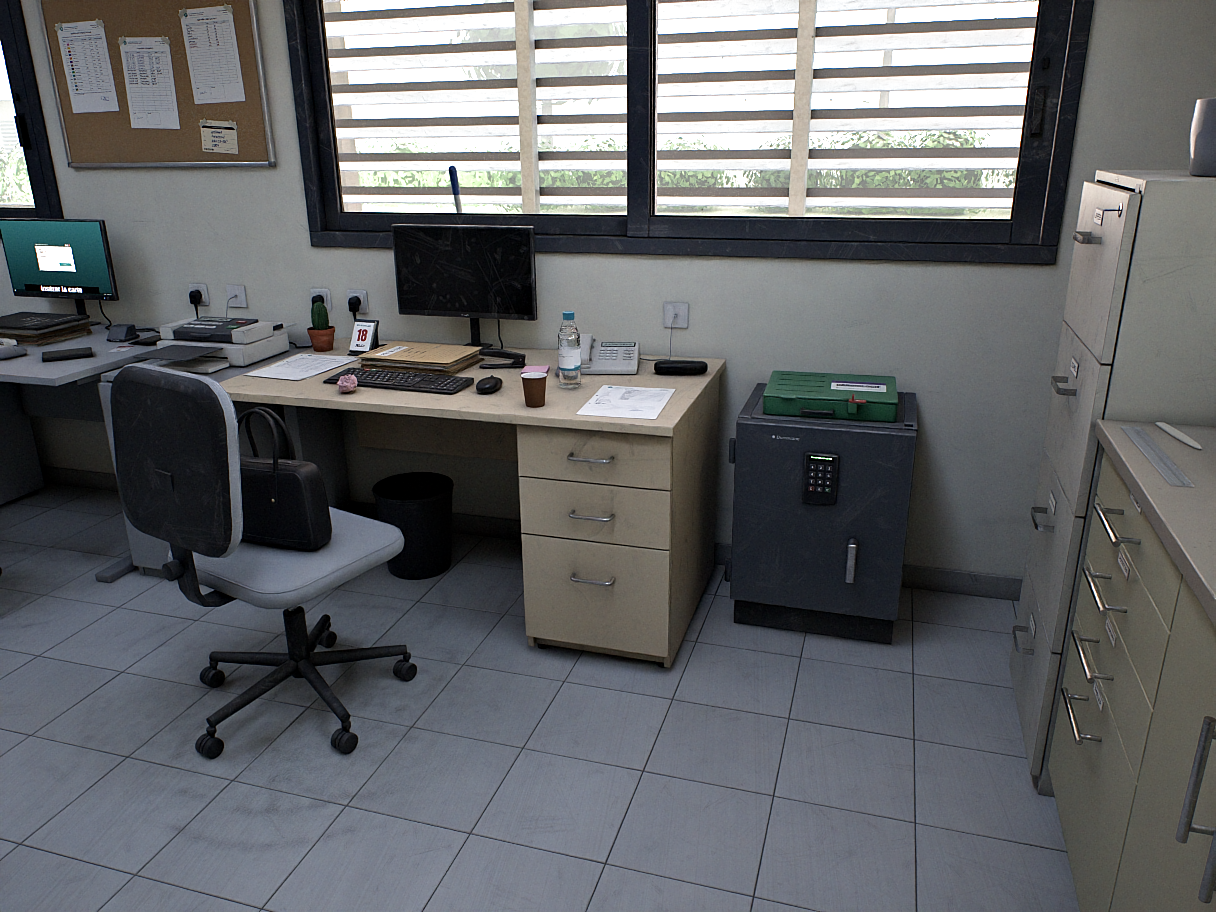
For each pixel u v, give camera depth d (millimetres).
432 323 3226
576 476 2413
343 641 2735
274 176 3227
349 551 2240
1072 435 1938
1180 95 2369
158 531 2064
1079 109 2445
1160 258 1659
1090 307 1877
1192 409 1722
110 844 1958
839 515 2545
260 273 3372
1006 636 2710
